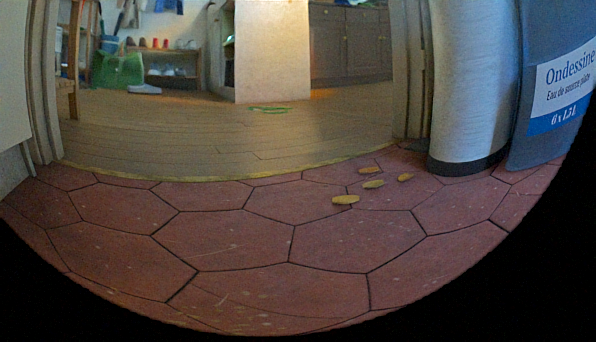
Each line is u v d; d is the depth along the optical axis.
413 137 0.551
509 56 0.264
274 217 0.270
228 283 0.107
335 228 0.221
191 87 2.506
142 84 1.766
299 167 0.475
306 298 0.074
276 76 1.667
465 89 0.303
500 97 0.253
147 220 0.219
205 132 0.793
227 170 0.464
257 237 0.214
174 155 0.529
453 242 0.079
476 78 0.291
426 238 0.125
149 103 1.320
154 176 0.381
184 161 0.496
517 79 0.258
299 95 1.687
